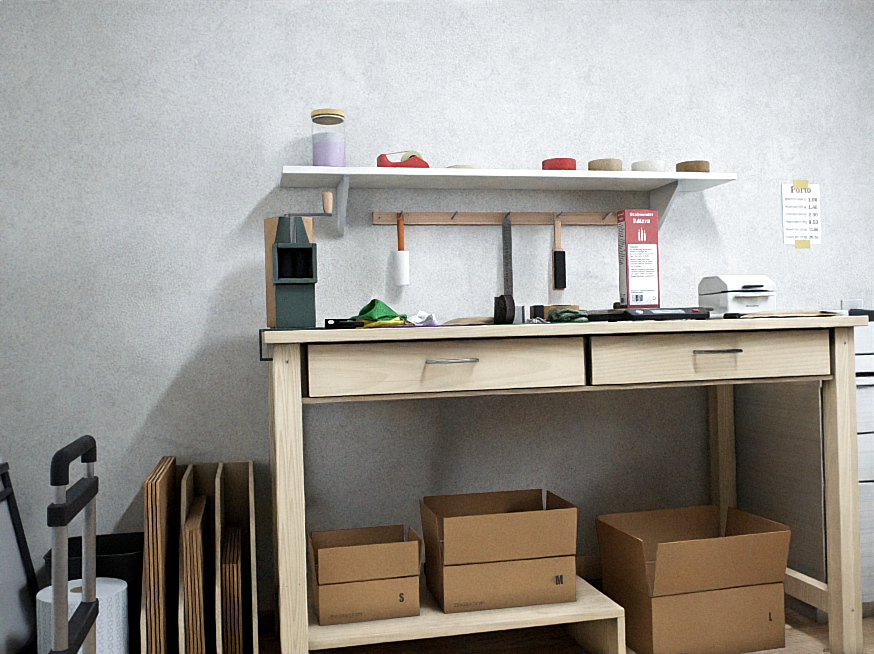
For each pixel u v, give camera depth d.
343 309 2.637
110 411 2.486
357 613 2.106
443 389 2.004
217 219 2.558
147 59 2.520
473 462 2.722
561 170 2.552
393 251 2.673
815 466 2.497
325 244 2.627
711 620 2.279
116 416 2.489
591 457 2.809
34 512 2.438
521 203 2.767
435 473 2.694
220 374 2.555
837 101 3.028
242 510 2.537
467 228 2.726
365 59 2.661
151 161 2.519
